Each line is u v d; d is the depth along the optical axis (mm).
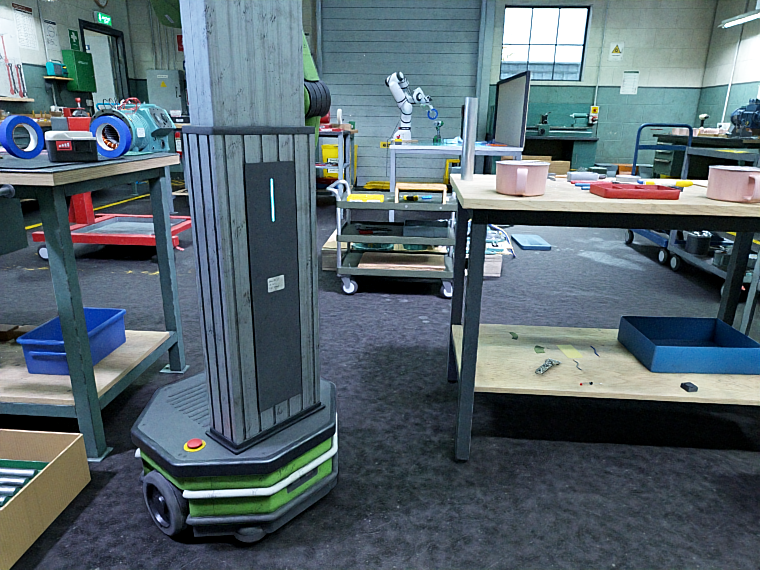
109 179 1555
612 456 1618
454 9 7296
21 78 5587
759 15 5686
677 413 1867
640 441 1698
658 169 7104
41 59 5952
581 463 1582
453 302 1947
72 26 6457
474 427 1758
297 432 1274
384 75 7568
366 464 1559
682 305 2984
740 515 1383
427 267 3012
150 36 7720
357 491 1445
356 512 1368
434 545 1267
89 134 1464
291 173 1146
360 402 1899
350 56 7570
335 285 3224
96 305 2812
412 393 1969
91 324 1882
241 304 1119
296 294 1233
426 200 3090
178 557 1219
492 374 1587
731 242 3725
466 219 1851
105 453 1578
